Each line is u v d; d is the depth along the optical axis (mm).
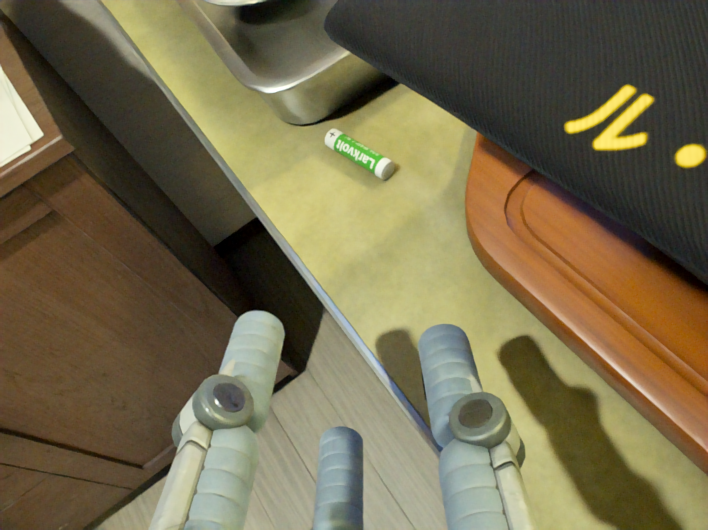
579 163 111
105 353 855
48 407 868
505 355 239
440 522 1115
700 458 196
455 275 261
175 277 813
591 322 217
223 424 134
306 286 1431
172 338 926
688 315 210
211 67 368
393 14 146
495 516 120
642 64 115
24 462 918
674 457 208
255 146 327
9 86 611
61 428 924
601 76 116
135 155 1152
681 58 113
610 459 212
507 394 231
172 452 1193
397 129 309
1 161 554
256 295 1453
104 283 754
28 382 804
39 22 888
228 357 158
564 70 119
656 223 102
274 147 323
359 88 317
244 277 1487
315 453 1232
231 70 295
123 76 1023
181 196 1298
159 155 1185
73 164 598
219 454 128
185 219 1291
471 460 132
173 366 984
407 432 1209
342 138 301
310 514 1177
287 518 1184
